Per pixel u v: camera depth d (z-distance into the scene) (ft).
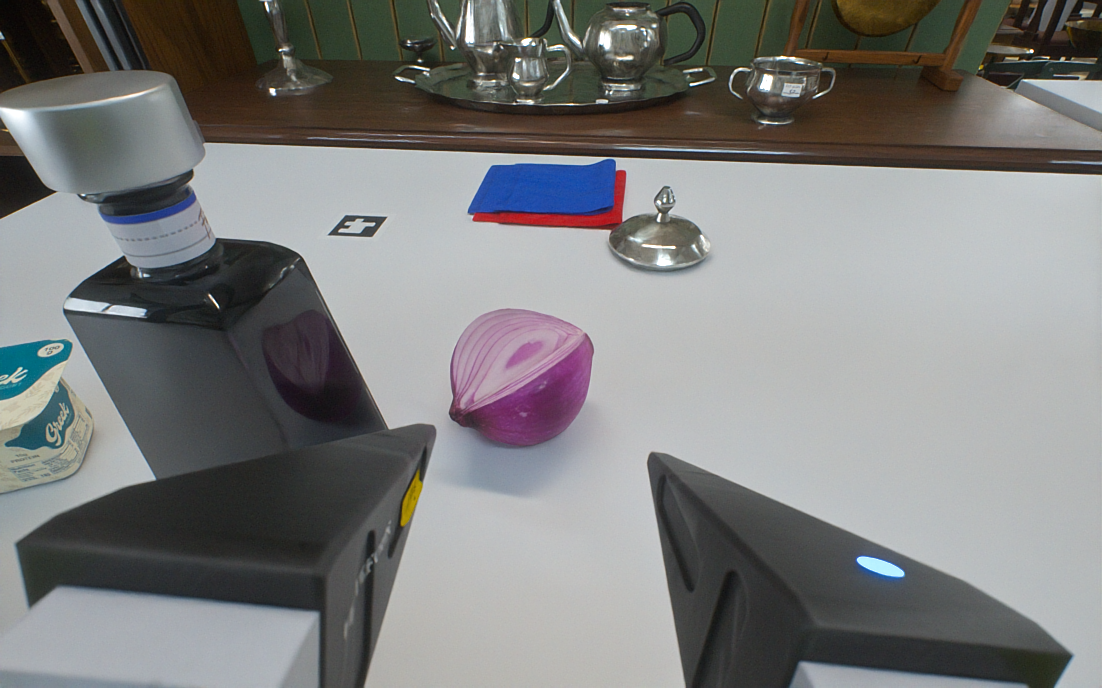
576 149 2.271
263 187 1.768
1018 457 0.857
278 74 2.940
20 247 1.457
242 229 1.527
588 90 2.820
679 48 3.279
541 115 2.505
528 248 1.420
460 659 0.632
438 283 1.288
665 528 0.299
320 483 0.211
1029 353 1.059
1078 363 1.034
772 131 2.280
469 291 1.259
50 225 1.562
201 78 3.173
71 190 0.439
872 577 0.191
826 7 3.051
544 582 0.705
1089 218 1.521
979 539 0.746
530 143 2.287
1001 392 0.974
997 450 0.869
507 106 2.485
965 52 3.098
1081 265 1.320
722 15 3.140
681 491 0.280
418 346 1.098
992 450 0.869
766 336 1.111
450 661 0.631
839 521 0.771
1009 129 2.265
